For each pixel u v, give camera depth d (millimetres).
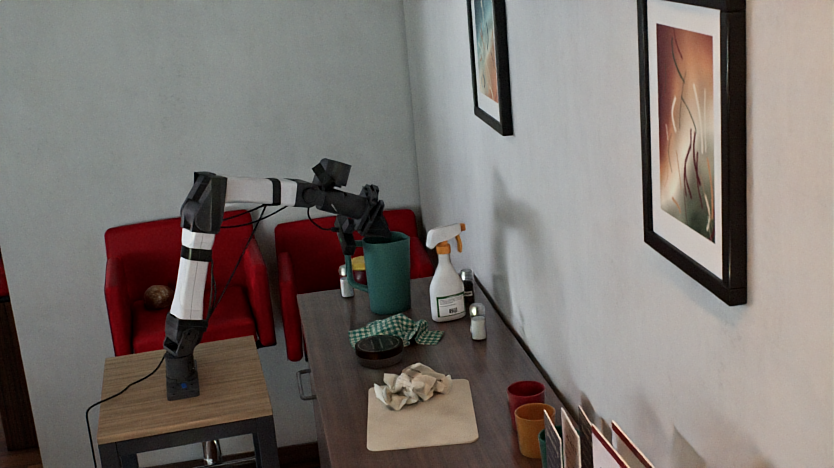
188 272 2468
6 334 4147
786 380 1238
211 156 3655
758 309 1286
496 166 2559
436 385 2257
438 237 2613
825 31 1063
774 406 1276
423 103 3476
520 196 2365
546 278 2235
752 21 1209
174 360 2487
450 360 2434
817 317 1150
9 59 3473
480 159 2726
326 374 2416
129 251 3594
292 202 2569
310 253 3707
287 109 3657
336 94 3671
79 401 3793
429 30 3205
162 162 3633
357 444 2087
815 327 1157
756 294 1286
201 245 2468
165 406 2409
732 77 1237
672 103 1422
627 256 1723
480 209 2804
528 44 2144
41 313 3694
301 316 2781
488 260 2786
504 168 2481
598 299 1902
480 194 2780
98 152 3591
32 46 3475
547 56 2024
